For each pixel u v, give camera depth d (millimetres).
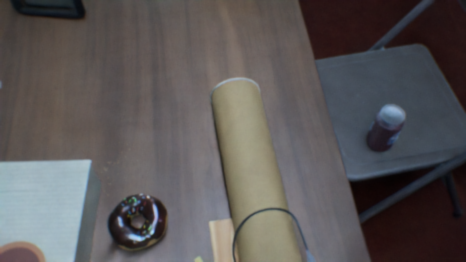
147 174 729
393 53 1268
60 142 761
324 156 747
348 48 1885
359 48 1885
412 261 1407
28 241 598
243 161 646
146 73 842
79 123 782
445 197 1523
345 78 1218
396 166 1075
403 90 1196
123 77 837
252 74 841
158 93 817
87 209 647
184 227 681
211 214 692
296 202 703
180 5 940
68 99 810
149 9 934
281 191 637
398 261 1407
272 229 590
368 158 1086
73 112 795
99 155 748
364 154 1092
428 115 1153
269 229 589
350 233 676
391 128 1000
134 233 643
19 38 890
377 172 1067
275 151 752
